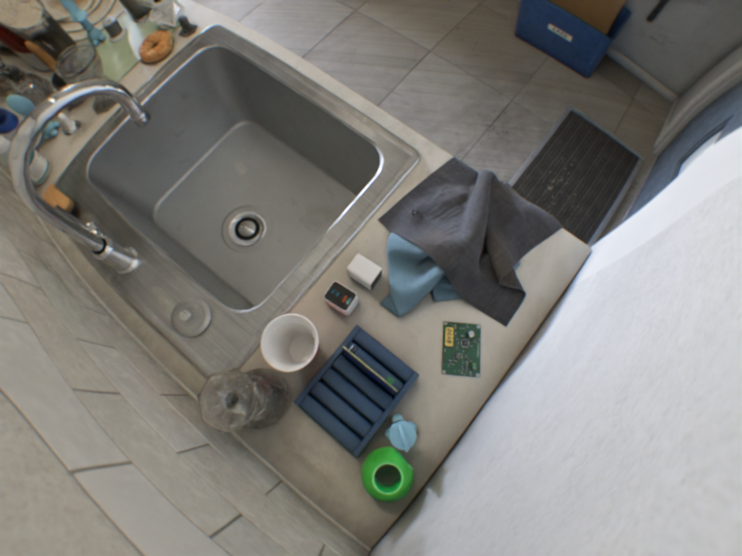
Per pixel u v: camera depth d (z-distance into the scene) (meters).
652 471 0.183
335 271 0.716
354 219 0.739
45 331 0.423
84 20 0.829
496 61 1.910
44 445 0.263
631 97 1.848
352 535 0.599
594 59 1.723
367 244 0.728
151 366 0.640
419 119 1.836
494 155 1.772
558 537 0.218
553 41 1.808
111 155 0.843
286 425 0.649
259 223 1.017
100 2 0.949
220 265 0.991
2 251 0.481
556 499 0.262
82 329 0.538
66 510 0.233
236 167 1.062
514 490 0.338
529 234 0.719
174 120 0.930
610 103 1.834
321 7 2.043
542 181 1.725
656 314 0.320
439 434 0.638
